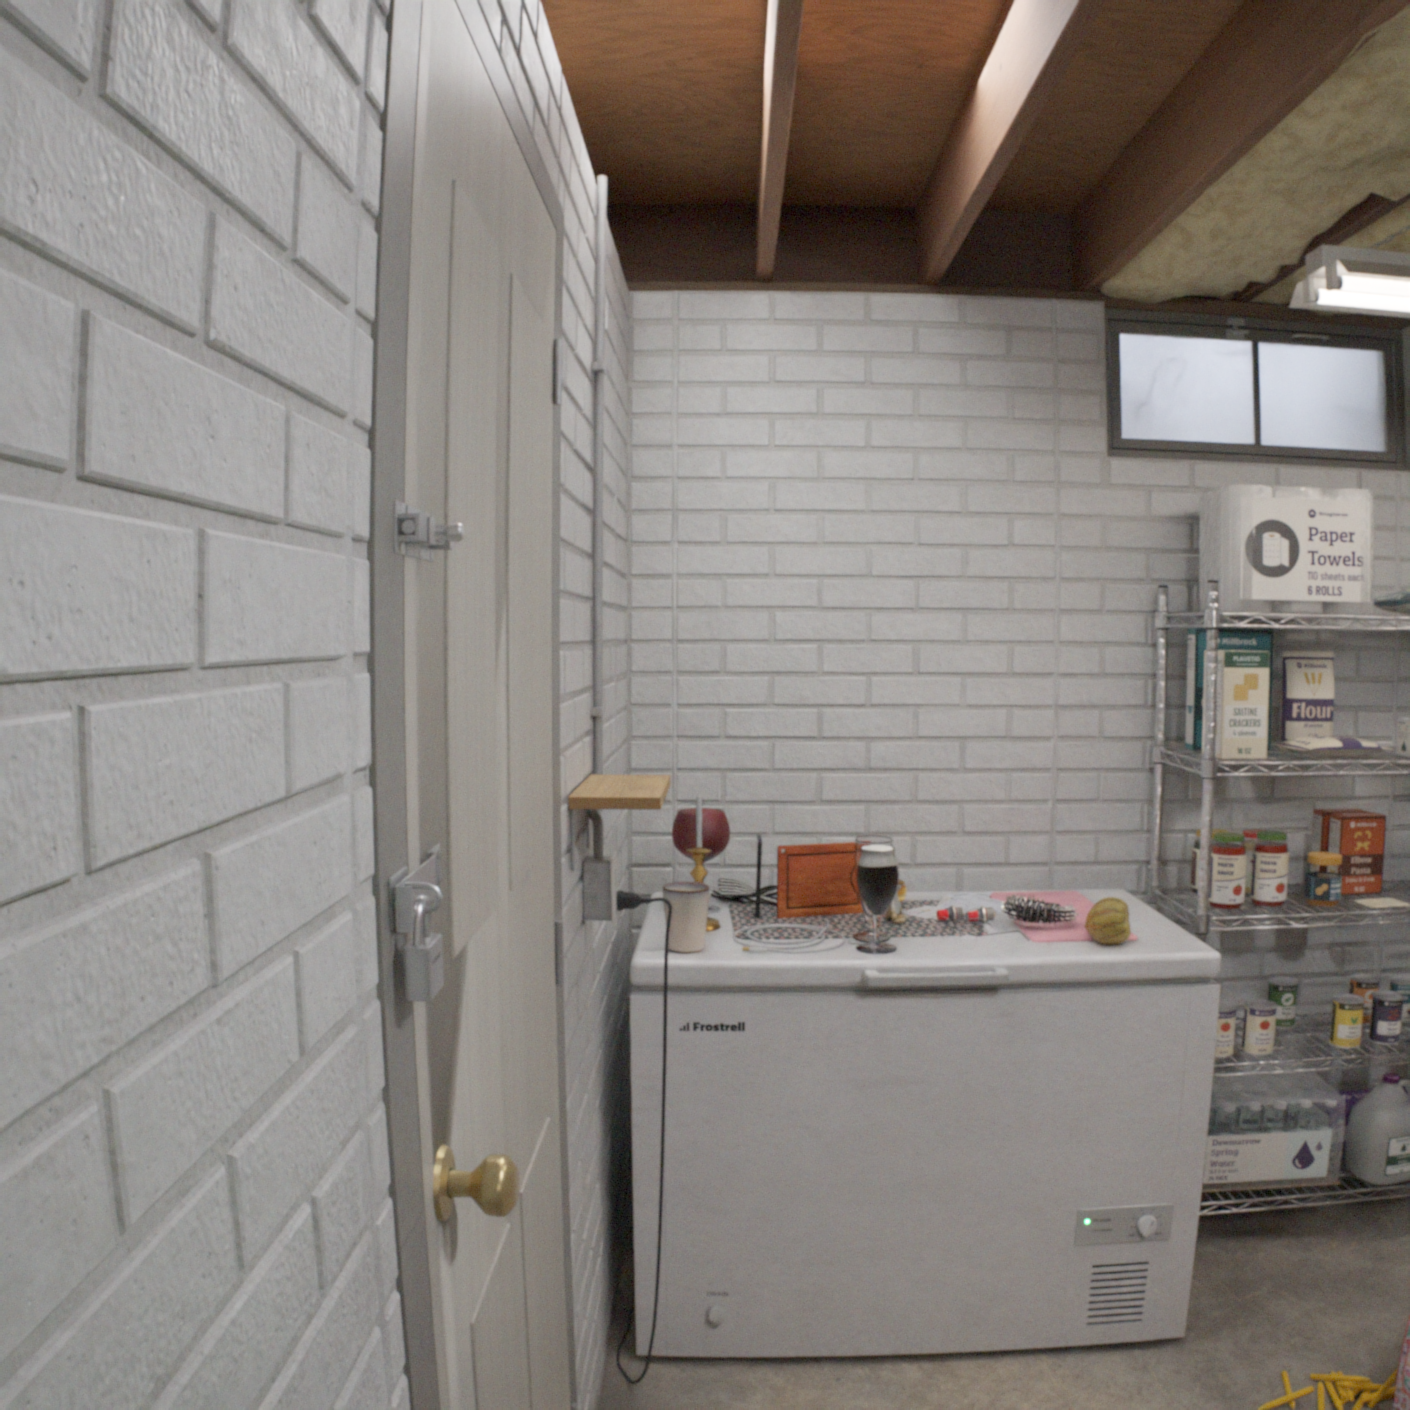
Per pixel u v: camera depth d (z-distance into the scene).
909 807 2.913
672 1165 2.243
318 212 0.677
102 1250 0.426
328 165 0.699
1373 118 1.769
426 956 0.860
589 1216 2.065
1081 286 2.916
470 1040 1.123
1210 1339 2.281
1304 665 2.742
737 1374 2.238
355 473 0.775
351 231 0.742
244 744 0.596
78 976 0.424
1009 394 2.858
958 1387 2.175
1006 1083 2.231
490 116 1.155
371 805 0.819
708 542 2.882
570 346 1.846
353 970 0.772
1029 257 2.990
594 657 2.132
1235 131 1.920
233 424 0.571
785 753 2.907
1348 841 2.699
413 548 0.919
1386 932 2.928
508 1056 1.317
